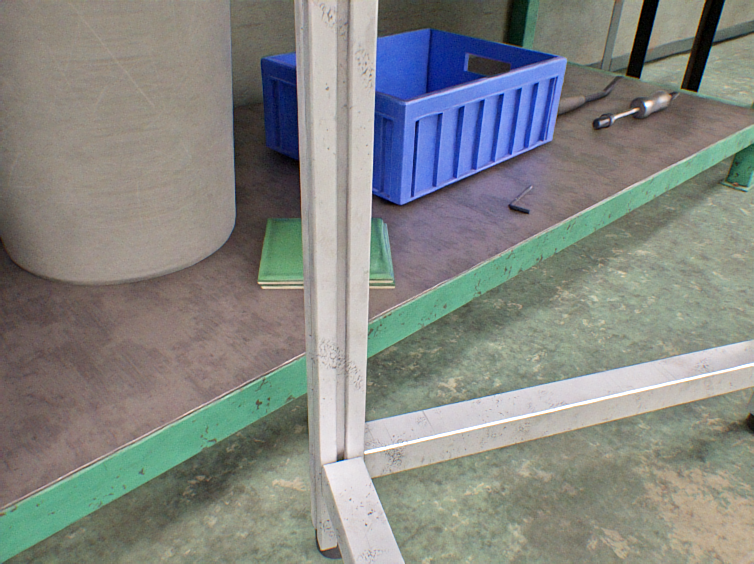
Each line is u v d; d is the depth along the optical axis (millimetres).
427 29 1210
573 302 1021
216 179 725
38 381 567
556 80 1061
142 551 621
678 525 670
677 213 1317
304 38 370
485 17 1663
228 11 681
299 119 416
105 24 556
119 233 667
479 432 591
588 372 875
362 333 482
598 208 940
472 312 987
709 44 1890
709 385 674
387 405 806
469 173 977
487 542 644
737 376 682
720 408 824
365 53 372
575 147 1126
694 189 1427
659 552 641
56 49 553
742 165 1421
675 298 1042
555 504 686
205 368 590
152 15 575
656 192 1074
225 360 600
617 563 629
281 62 954
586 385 641
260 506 670
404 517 665
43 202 637
